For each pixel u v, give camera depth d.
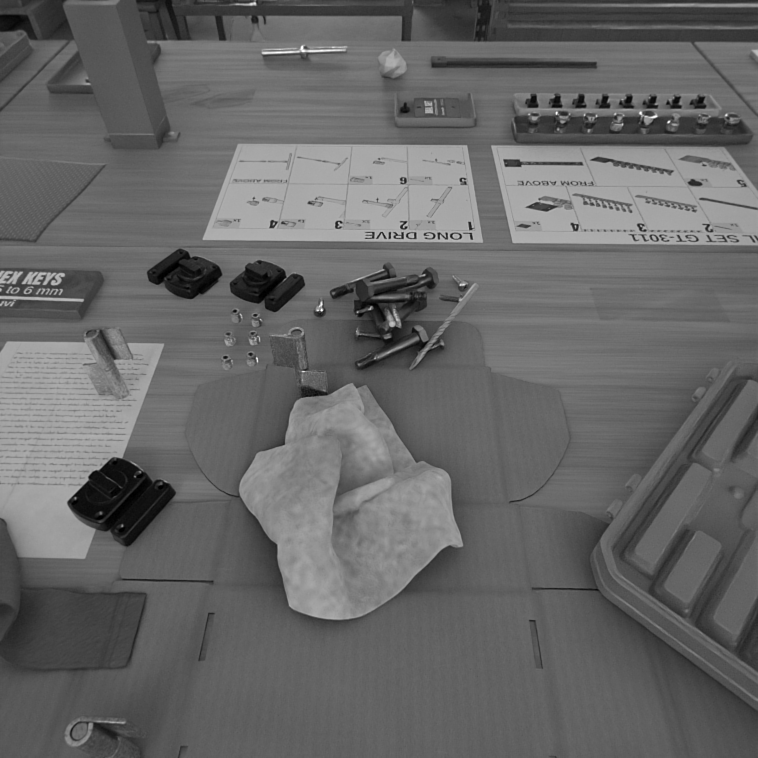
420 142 0.903
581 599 0.432
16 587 0.426
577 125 0.929
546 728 0.377
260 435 0.532
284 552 0.417
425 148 0.889
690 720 0.380
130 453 0.523
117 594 0.434
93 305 0.656
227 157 0.875
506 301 0.657
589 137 0.888
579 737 0.374
